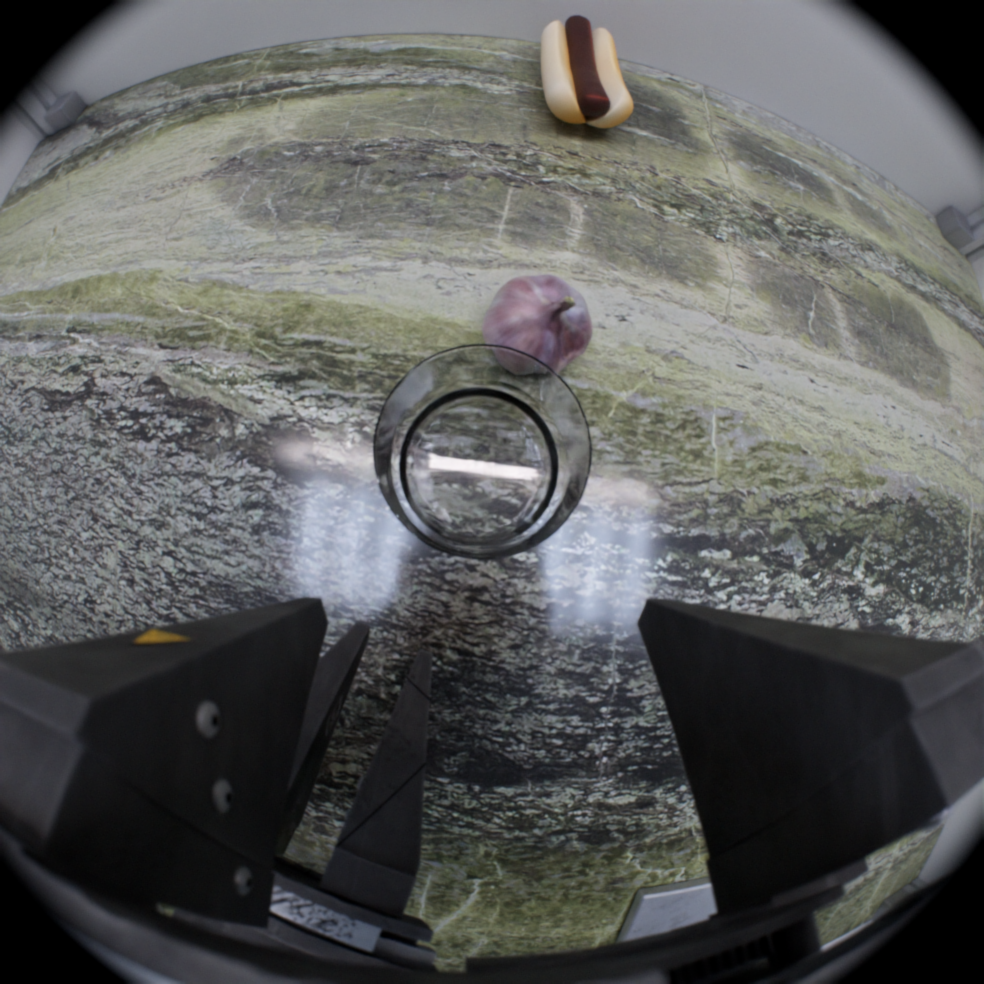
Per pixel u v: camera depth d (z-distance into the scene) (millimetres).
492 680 227
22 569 216
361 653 153
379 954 75
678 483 242
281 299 242
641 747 227
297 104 259
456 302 246
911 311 269
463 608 230
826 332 258
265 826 66
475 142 259
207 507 229
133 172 249
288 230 247
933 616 243
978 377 271
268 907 57
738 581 238
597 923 211
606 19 236
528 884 214
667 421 245
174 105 258
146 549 224
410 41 272
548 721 226
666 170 265
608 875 217
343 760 219
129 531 224
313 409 237
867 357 259
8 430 224
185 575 224
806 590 240
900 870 217
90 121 256
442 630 229
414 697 138
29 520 220
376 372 240
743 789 64
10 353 230
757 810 58
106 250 241
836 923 210
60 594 217
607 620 233
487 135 260
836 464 249
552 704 227
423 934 79
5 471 221
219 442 232
